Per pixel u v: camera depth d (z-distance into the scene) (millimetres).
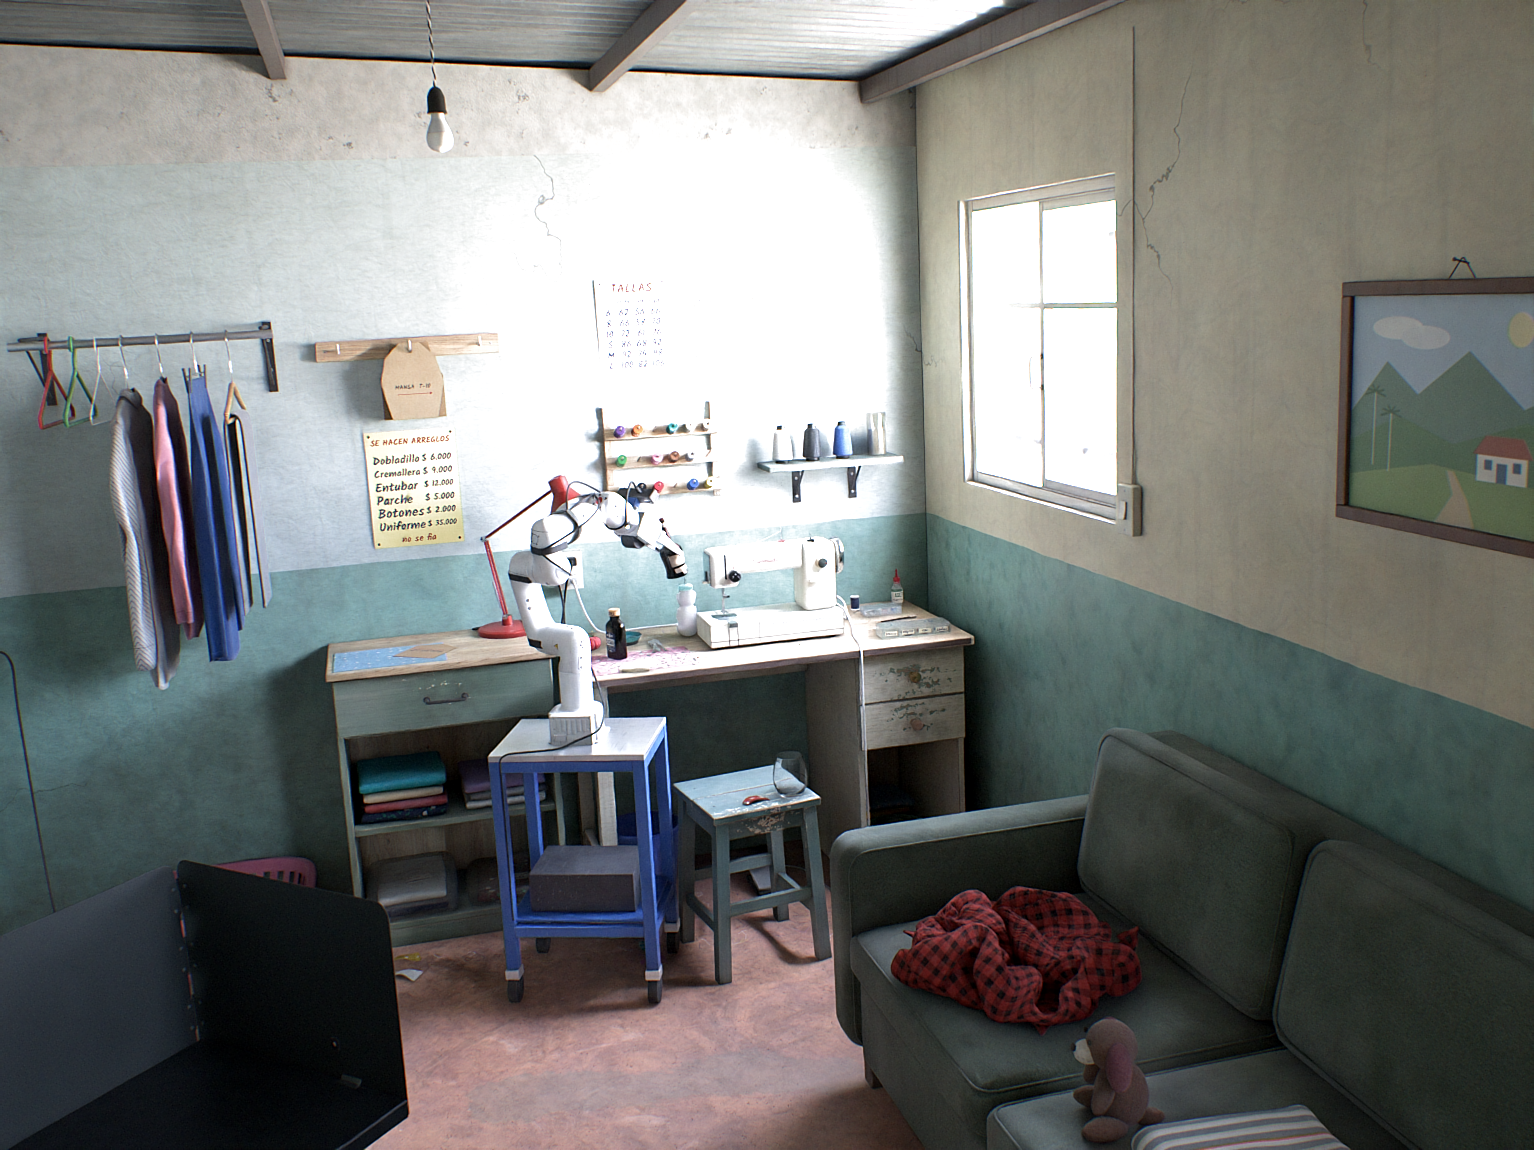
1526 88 2089
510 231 4068
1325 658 2668
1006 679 4073
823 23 3438
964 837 3091
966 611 4311
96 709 3994
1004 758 4138
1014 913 2766
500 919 4057
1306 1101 2304
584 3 3214
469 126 3987
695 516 4353
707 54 3908
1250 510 2850
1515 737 2231
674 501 4328
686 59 3973
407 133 3948
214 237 3866
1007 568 3993
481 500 4173
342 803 4220
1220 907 2612
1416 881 2246
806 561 4094
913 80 3859
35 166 3723
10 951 1911
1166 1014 2584
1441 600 2363
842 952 3093
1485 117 2168
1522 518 2161
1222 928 2598
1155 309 3124
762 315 4300
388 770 4030
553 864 3682
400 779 3950
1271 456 2769
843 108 4255
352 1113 1963
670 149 4143
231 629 3713
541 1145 3022
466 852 4336
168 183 3814
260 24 3103
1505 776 2259
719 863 3636
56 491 3872
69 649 3949
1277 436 2746
